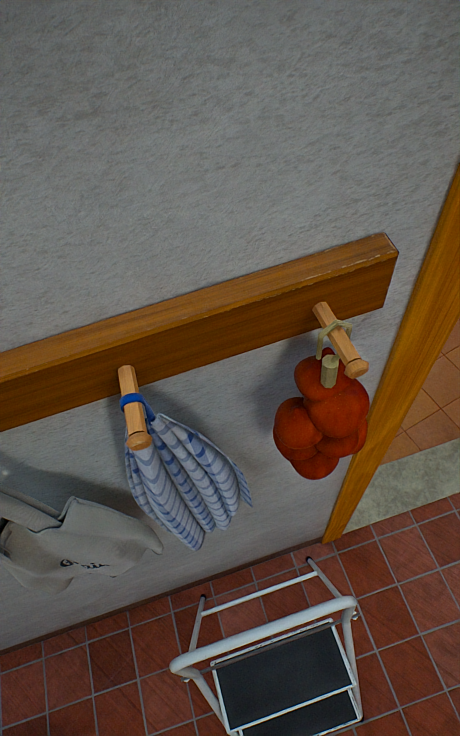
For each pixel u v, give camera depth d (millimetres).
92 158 262
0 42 206
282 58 248
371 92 280
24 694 1612
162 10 214
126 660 1629
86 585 1157
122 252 324
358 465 949
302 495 1065
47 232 293
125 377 375
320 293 384
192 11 218
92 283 339
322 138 296
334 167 318
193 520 680
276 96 264
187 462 481
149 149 268
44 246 300
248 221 335
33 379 363
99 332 364
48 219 285
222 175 297
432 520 1747
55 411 410
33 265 310
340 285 383
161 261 342
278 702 1145
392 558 1695
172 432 432
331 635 1205
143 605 1713
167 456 465
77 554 597
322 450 511
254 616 1652
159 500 507
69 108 237
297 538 1533
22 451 510
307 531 1480
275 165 303
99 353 361
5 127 235
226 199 313
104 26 213
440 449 1881
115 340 359
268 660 1193
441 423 1937
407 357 585
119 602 1511
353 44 253
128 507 769
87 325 370
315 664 1176
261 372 526
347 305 411
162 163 277
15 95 225
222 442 661
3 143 241
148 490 507
